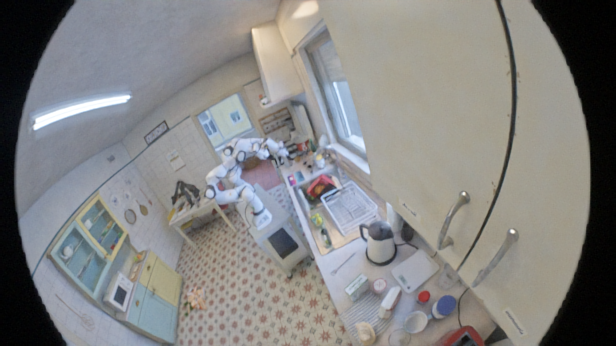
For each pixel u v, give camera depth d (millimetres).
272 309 1595
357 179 1507
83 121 634
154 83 1339
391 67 214
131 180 2312
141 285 1360
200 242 3043
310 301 1567
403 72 197
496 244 126
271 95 1777
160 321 1276
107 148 1807
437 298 531
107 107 882
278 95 1796
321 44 1055
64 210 689
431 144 216
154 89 1497
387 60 212
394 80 225
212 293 1956
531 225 67
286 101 2933
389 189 415
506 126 85
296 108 2413
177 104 2408
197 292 1882
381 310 541
